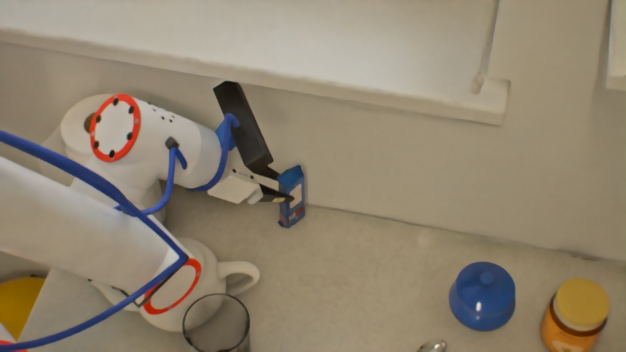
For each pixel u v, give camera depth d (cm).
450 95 106.2
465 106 105.5
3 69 128.9
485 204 128.0
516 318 126.0
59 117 135.1
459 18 113.5
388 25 112.9
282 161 131.0
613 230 126.0
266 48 110.9
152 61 111.9
